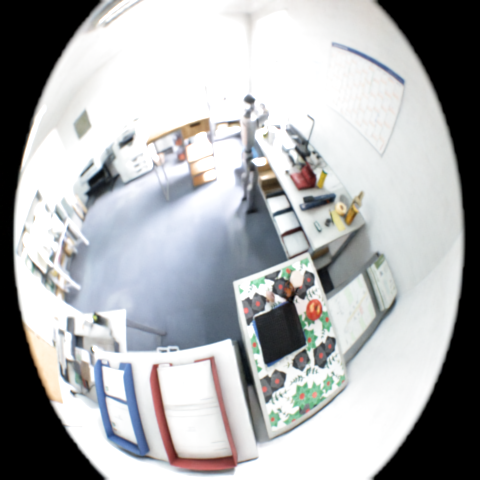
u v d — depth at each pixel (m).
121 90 1.641
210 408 0.328
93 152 2.090
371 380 0.264
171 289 1.625
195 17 1.239
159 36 1.261
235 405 0.344
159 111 2.466
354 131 0.822
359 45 0.334
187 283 1.665
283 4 0.705
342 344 0.583
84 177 1.947
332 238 0.862
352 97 0.692
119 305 1.466
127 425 0.219
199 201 2.282
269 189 1.964
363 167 0.842
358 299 0.688
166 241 1.945
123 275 1.679
